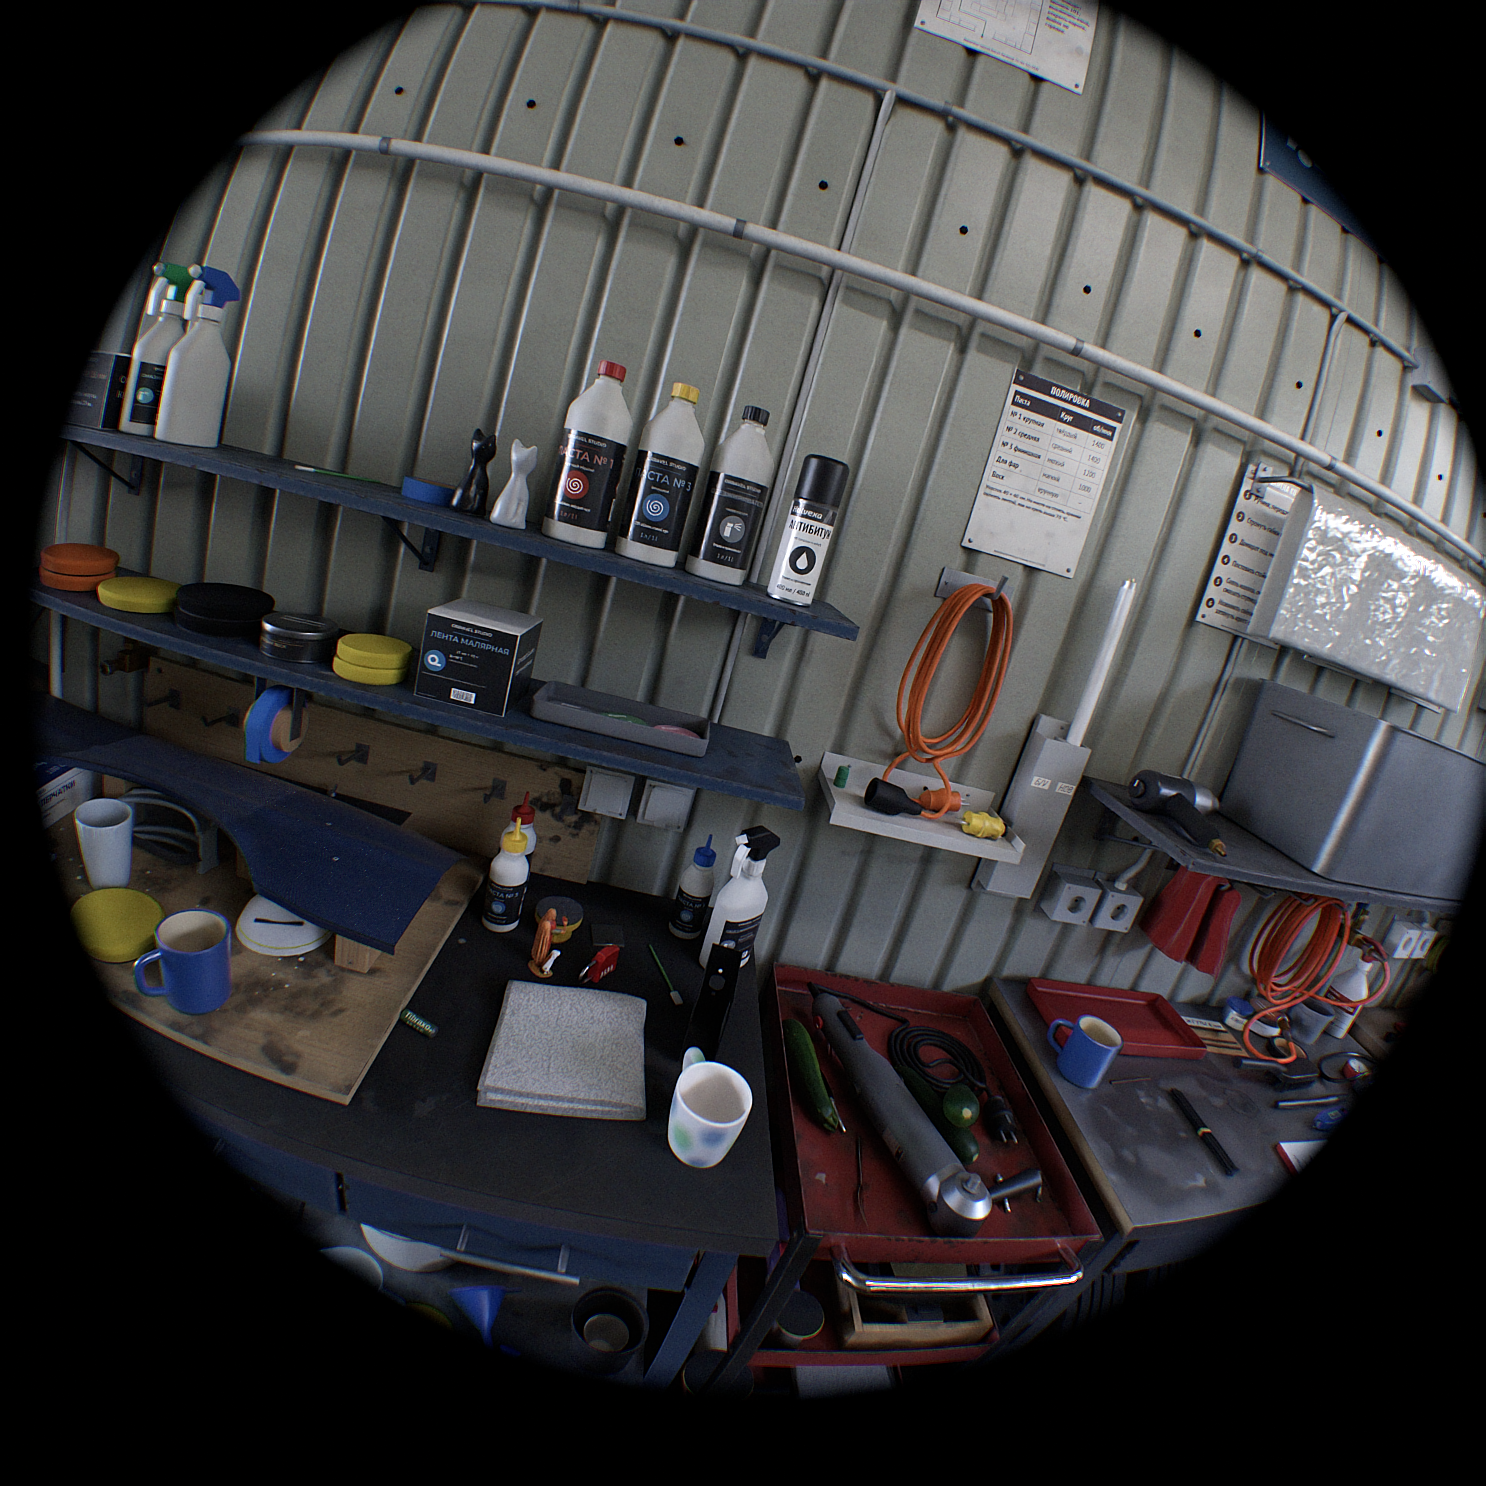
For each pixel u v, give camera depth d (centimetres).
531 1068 72.0
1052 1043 104.8
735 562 88.3
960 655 110.5
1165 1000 126.0
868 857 119.0
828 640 108.3
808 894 118.8
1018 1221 77.9
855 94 89.6
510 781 108.1
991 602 107.1
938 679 111.2
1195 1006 131.1
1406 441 107.3
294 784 97.8
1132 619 112.5
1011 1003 118.5
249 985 67.6
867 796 105.4
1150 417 104.1
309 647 83.1
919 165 92.6
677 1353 69.9
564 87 86.6
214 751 103.4
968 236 95.5
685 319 95.8
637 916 108.8
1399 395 106.3
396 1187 56.4
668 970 97.9
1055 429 102.7
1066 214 96.4
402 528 100.6
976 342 99.3
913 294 93.4
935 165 93.6
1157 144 94.1
